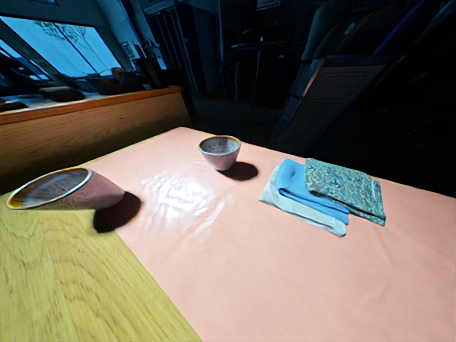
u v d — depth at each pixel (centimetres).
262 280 12.5
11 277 13.5
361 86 66.0
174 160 29.3
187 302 11.5
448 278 12.1
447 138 151.2
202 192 21.5
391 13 68.2
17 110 25.0
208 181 23.5
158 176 25.1
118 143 42.0
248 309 11.1
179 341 9.9
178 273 13.2
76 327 10.7
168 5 299.0
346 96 71.3
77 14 385.9
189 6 216.6
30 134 27.3
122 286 12.6
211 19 277.5
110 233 16.7
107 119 36.2
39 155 30.0
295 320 10.5
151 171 26.4
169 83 184.7
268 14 230.9
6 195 22.7
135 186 23.2
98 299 11.9
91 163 29.6
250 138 172.1
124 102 37.2
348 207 17.0
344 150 141.0
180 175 25.1
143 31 387.7
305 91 71.0
